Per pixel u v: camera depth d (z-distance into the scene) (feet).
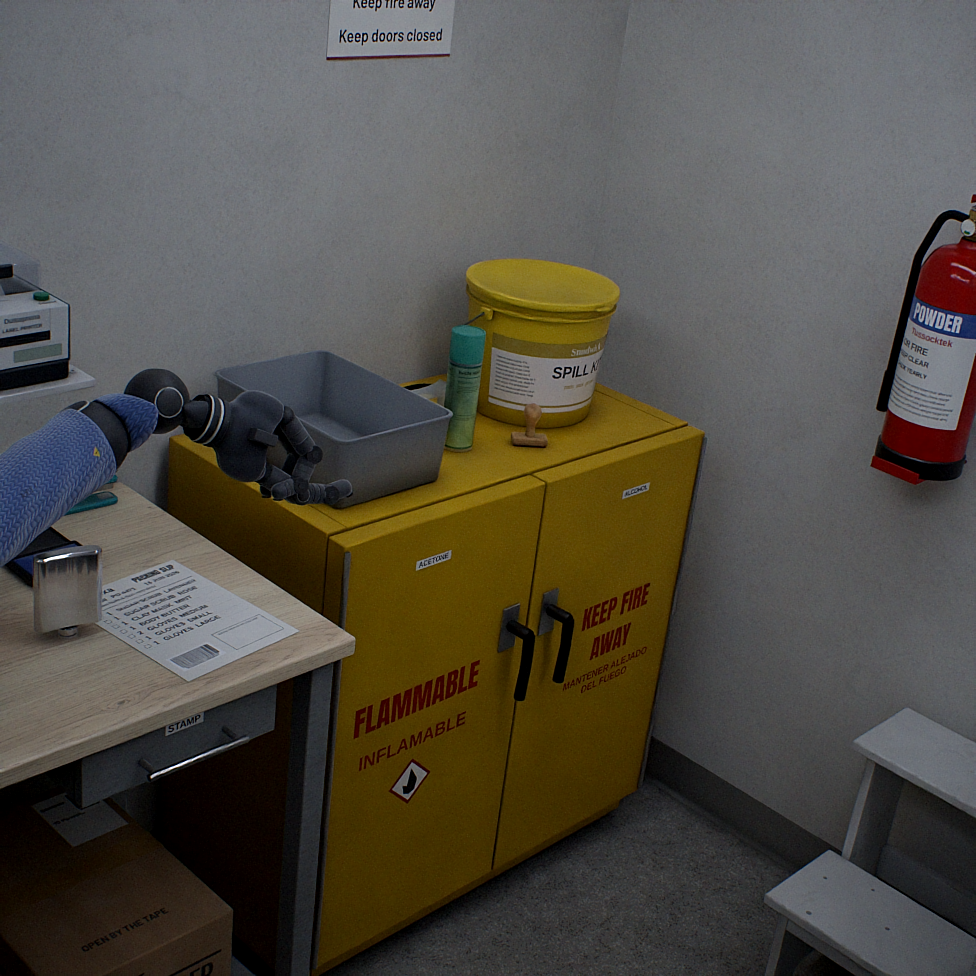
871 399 8.940
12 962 6.967
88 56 6.974
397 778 8.196
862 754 8.667
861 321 8.868
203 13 7.330
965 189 8.211
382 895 8.517
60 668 6.263
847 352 8.984
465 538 7.828
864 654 9.391
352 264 8.672
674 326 9.878
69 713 5.975
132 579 7.014
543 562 8.419
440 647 8.028
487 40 8.768
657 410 9.336
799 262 9.081
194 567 7.199
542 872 9.845
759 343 9.426
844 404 9.082
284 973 7.537
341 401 8.434
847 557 9.318
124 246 7.513
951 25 8.050
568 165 9.701
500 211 9.403
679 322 9.841
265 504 7.580
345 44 8.022
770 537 9.709
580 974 9.009
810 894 8.654
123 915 7.217
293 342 8.572
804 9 8.661
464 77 8.748
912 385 8.098
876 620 9.270
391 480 7.684
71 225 7.250
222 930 7.347
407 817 8.404
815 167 8.851
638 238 9.925
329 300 8.650
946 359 7.947
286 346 8.546
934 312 7.903
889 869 9.330
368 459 7.484
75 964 6.882
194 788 8.764
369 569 7.373
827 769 9.804
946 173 8.269
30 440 5.157
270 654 6.561
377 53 8.204
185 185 7.638
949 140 8.212
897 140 8.434
